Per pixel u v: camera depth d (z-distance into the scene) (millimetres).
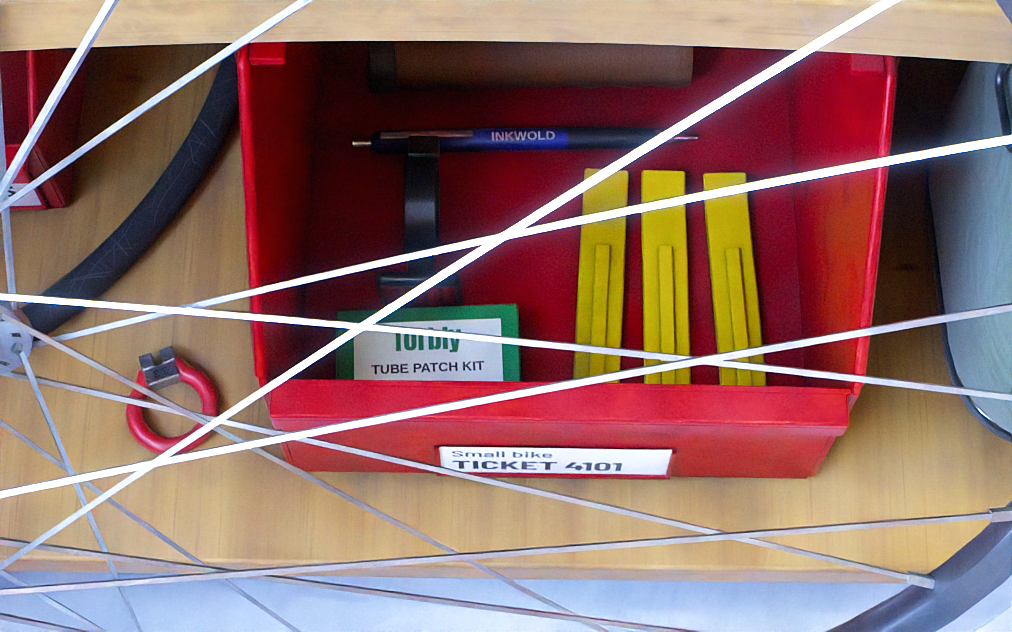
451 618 751
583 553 666
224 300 426
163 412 682
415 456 651
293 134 633
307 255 689
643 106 711
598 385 580
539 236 695
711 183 694
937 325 692
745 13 317
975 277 611
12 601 753
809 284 664
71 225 705
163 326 692
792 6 314
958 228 630
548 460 650
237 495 672
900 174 710
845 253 590
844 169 338
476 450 640
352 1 316
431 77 691
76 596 754
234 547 667
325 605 753
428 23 323
